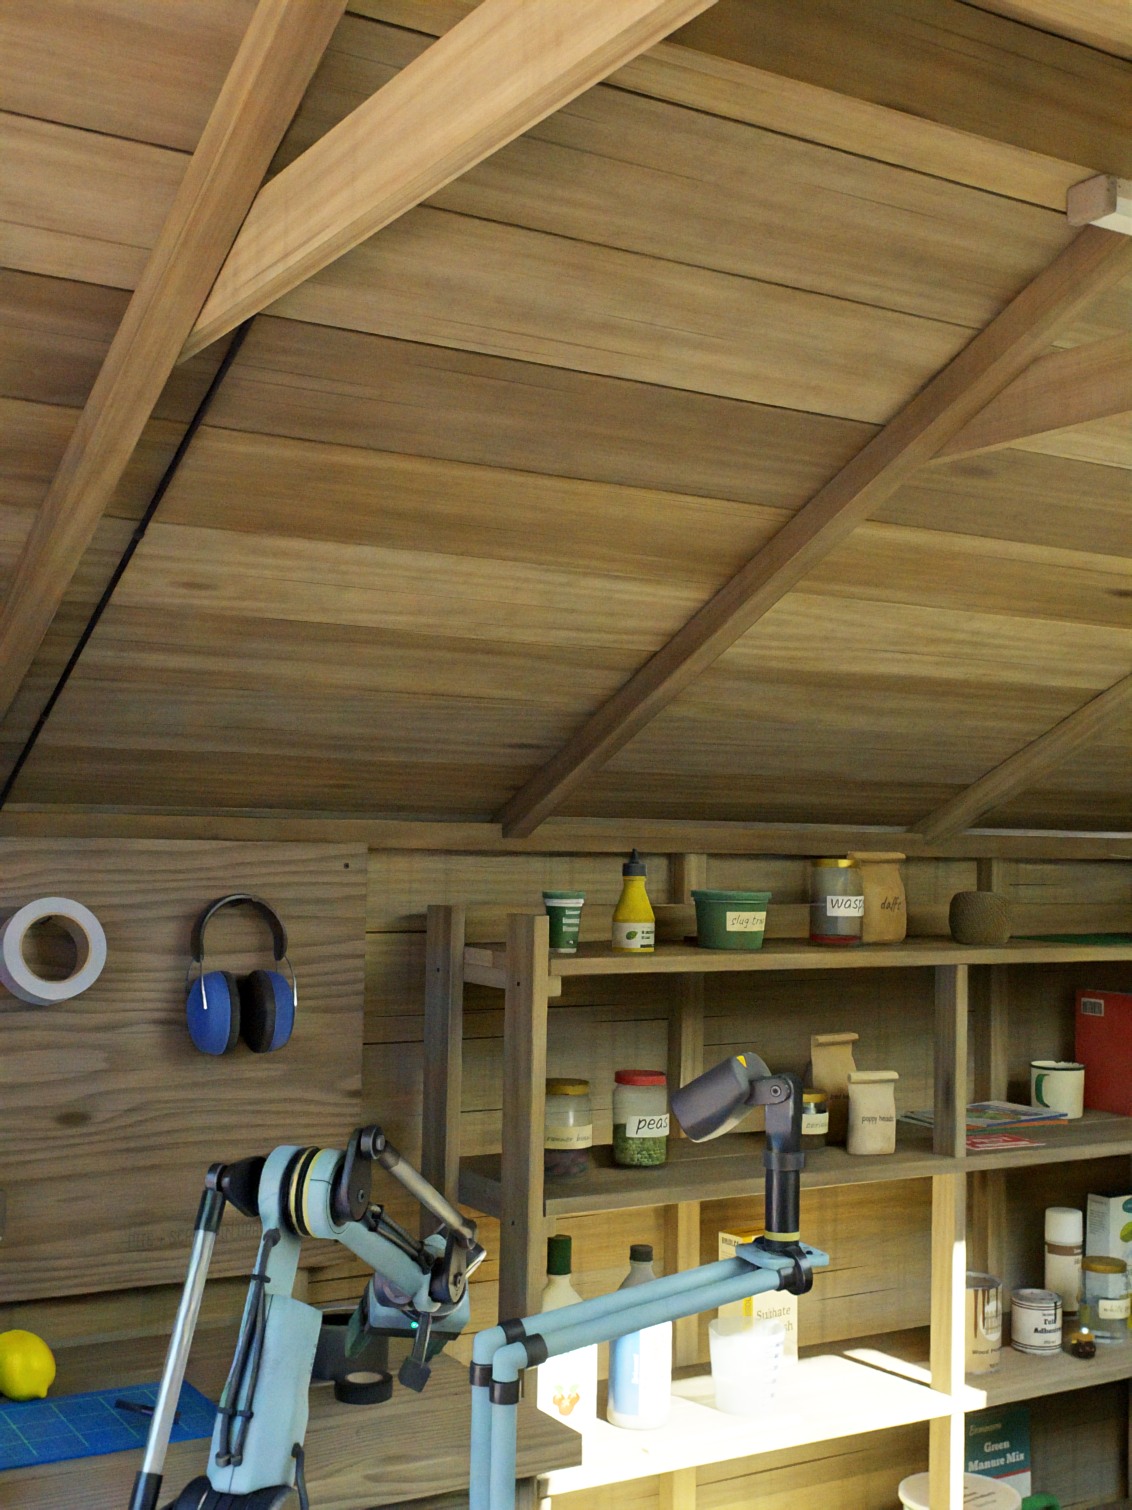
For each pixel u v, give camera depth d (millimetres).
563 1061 2433
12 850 2009
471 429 1584
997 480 1859
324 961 2202
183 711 1941
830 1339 2661
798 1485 2621
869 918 2471
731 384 1605
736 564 1904
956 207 1448
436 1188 2231
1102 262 1489
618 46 830
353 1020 2220
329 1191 1333
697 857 2513
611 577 1873
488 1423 1309
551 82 871
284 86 1139
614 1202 2084
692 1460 2130
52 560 1560
